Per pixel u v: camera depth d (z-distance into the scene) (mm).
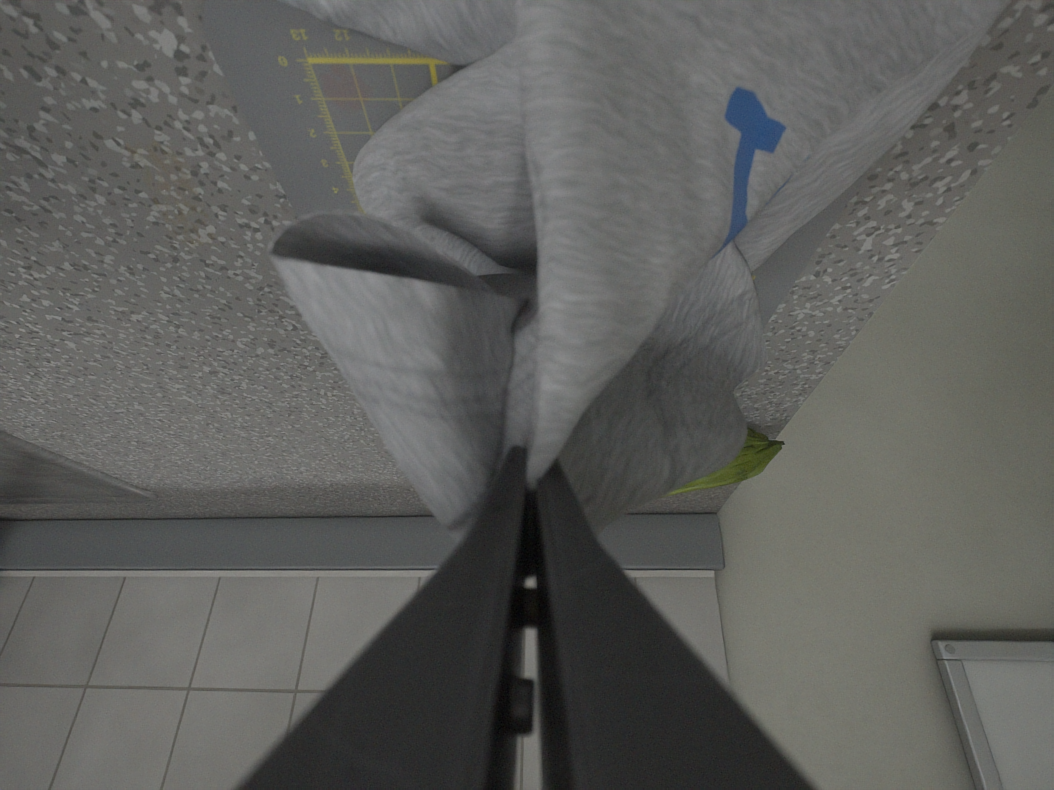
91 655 501
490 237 126
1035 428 524
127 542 542
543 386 83
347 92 138
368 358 88
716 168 112
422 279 119
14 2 123
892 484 512
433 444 91
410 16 108
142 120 149
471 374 96
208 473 422
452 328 90
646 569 486
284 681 474
